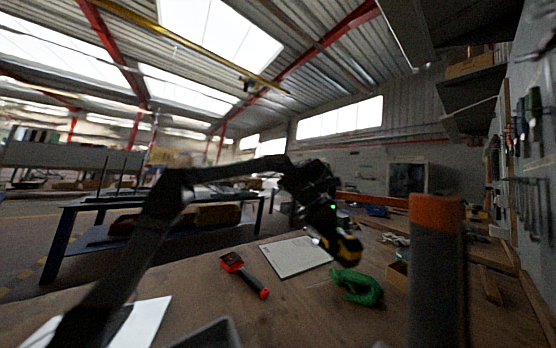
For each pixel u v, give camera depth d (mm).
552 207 321
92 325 222
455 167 3618
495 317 402
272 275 486
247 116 10494
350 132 6083
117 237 1475
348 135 6048
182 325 317
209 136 16763
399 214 1428
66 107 10382
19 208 2321
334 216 274
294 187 339
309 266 544
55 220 2033
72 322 216
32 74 6982
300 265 545
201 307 359
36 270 1181
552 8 204
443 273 219
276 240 724
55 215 2185
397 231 1014
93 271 1219
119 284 239
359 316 371
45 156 2863
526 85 461
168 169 267
